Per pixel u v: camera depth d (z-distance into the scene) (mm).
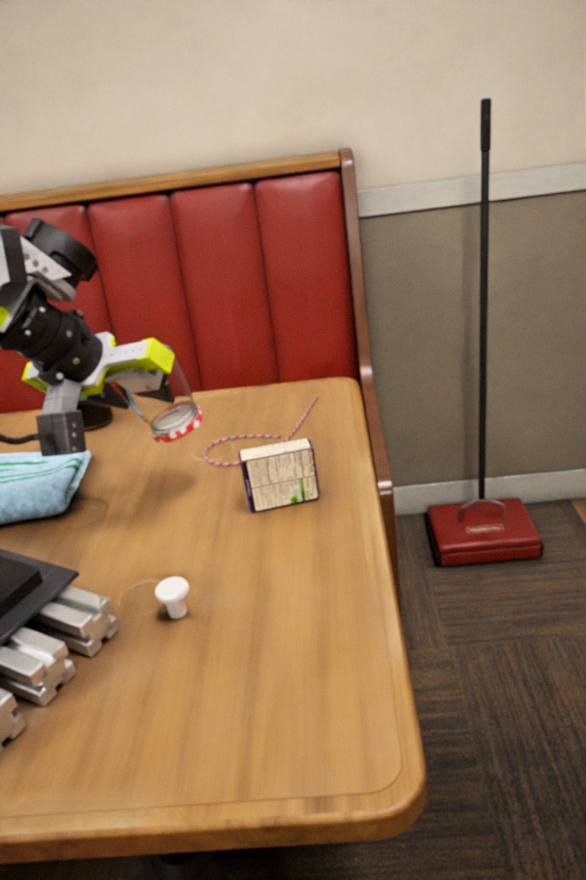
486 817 1178
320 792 467
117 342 1584
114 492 867
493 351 1759
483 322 1536
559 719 1331
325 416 986
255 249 1497
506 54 1432
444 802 1211
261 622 623
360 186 1564
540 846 1124
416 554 1836
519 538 1728
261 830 456
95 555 749
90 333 646
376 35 1418
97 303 1547
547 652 1483
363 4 1391
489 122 1335
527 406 1835
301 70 1450
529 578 1698
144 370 649
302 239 1472
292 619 621
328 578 666
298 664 572
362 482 814
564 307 1700
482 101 1319
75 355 631
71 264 609
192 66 1449
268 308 1547
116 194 1459
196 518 790
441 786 1238
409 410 1845
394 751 488
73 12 1403
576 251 1631
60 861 1202
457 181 1550
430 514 1872
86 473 922
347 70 1450
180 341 1568
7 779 507
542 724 1326
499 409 1841
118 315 1552
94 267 648
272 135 1513
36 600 619
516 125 1498
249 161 1540
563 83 1457
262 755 498
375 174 1551
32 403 1629
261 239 1496
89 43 1430
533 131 1504
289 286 1511
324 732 509
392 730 504
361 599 633
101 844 466
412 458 1919
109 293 1541
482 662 1480
